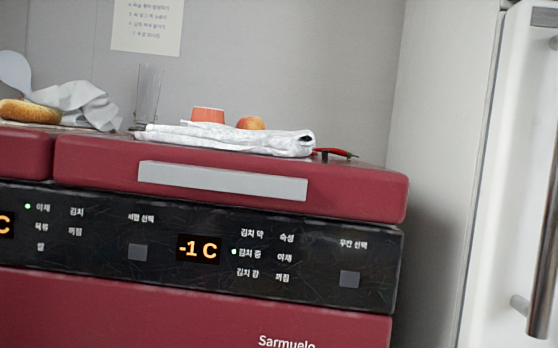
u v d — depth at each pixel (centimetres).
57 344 58.6
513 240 52.9
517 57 51.7
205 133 61.0
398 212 55.4
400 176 55.4
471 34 66.2
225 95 128.2
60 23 129.2
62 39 129.4
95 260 57.6
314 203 55.8
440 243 69.3
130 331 58.0
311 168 55.7
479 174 58.9
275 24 126.2
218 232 56.6
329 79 126.5
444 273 65.9
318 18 125.6
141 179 53.2
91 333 58.3
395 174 55.6
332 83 126.6
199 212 56.5
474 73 63.1
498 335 53.7
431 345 68.0
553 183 46.9
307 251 56.2
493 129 54.9
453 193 66.0
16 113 67.0
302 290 56.6
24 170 57.3
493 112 55.4
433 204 75.1
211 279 57.0
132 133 100.0
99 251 57.5
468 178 60.8
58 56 129.8
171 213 56.7
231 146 60.1
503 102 53.0
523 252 52.9
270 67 127.1
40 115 68.5
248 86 127.8
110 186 57.1
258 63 127.2
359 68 125.9
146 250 56.9
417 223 83.6
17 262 58.1
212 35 127.3
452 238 64.3
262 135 65.8
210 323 57.4
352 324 56.5
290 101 127.5
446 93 75.0
